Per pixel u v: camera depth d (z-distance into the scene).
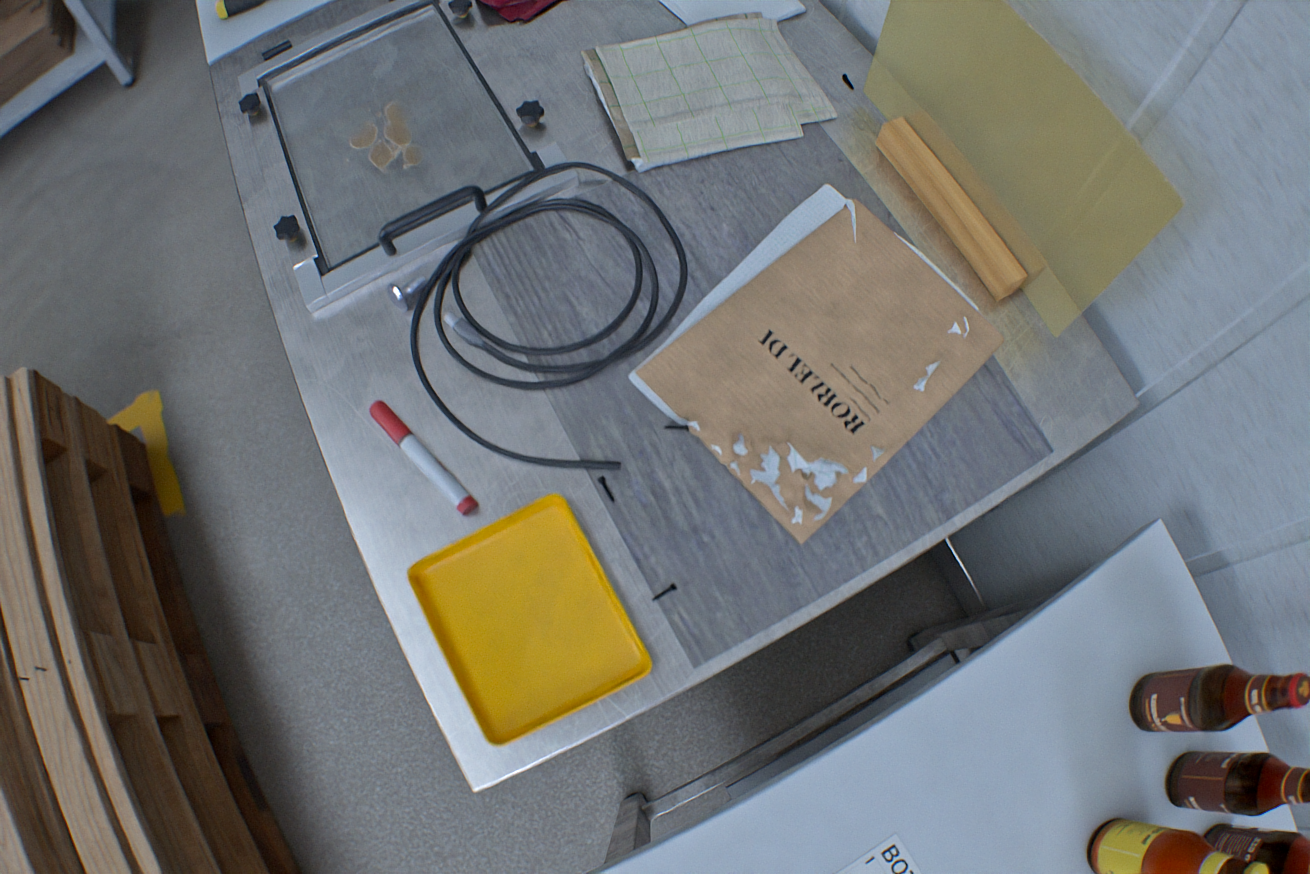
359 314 0.734
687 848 0.609
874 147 0.799
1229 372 0.603
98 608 1.115
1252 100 0.439
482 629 0.643
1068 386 0.716
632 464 0.688
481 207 0.743
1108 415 0.708
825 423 0.696
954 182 0.745
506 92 0.797
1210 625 0.661
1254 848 0.501
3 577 0.983
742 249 0.754
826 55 0.843
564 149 0.793
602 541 0.670
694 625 0.647
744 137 0.787
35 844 0.825
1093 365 0.724
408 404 0.706
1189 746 0.623
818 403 0.702
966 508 0.677
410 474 0.686
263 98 0.806
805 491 0.675
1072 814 0.609
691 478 0.685
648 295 0.738
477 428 0.699
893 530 0.672
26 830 0.824
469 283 0.744
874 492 0.682
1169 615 0.665
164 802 1.021
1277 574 0.623
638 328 0.728
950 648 1.221
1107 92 0.586
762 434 0.692
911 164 0.759
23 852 0.788
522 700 0.626
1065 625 0.665
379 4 0.877
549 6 0.867
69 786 0.887
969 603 1.403
